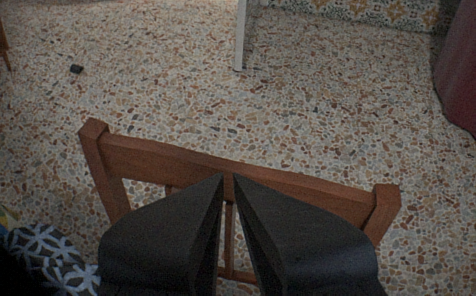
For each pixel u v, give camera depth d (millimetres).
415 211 1242
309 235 64
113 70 1730
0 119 1162
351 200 356
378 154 1532
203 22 2322
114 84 1639
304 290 52
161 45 2018
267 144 1509
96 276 277
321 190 363
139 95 1617
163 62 1885
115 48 1899
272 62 2062
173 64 1888
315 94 1867
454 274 940
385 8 2569
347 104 1828
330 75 2032
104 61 1775
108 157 371
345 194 361
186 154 377
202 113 1607
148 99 1608
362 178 1395
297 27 2450
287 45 2241
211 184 105
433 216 1216
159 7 2395
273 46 2208
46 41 1786
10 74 1445
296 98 1818
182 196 87
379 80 2047
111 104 1512
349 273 54
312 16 2617
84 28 1999
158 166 382
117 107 1506
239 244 1032
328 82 1973
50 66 1612
